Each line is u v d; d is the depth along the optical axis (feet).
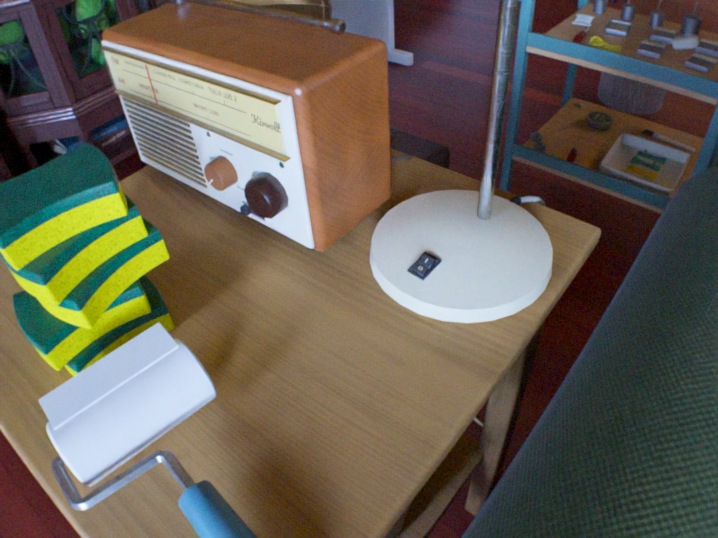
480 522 1.004
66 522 2.944
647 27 3.855
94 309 1.150
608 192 3.869
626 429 0.974
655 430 0.944
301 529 0.997
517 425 3.283
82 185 1.074
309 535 0.988
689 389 0.993
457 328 1.328
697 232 1.383
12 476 3.157
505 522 0.949
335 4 7.152
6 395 1.243
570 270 1.451
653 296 1.256
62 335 1.161
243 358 1.297
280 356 1.296
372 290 1.435
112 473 1.091
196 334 1.358
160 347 1.124
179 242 1.622
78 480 1.080
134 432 1.040
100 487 0.978
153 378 1.078
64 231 1.083
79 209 1.076
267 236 1.617
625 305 1.329
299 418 1.172
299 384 1.236
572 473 0.945
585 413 1.063
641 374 1.069
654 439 0.929
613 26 3.781
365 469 1.080
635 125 4.497
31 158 4.861
